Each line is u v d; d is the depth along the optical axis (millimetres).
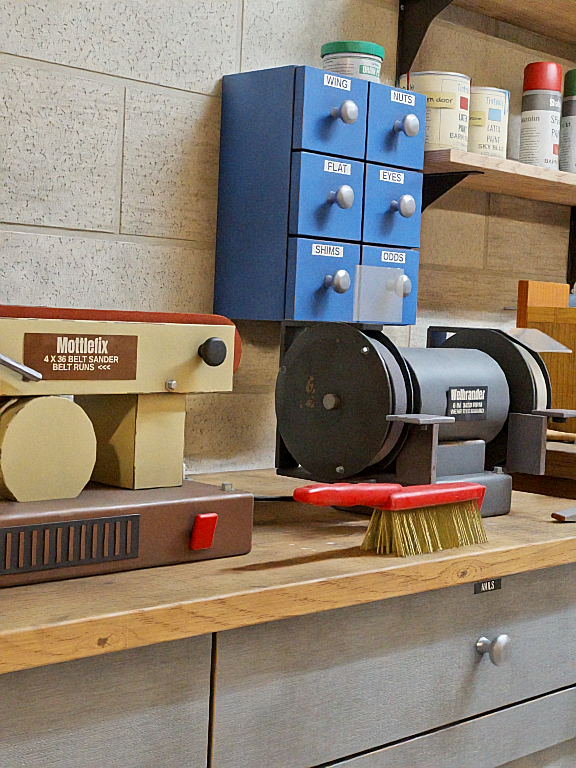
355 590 1135
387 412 1349
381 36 2012
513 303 2315
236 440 1845
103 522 1069
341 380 1390
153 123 1700
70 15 1594
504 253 2285
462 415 1461
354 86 1735
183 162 1741
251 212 1736
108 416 1193
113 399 1187
